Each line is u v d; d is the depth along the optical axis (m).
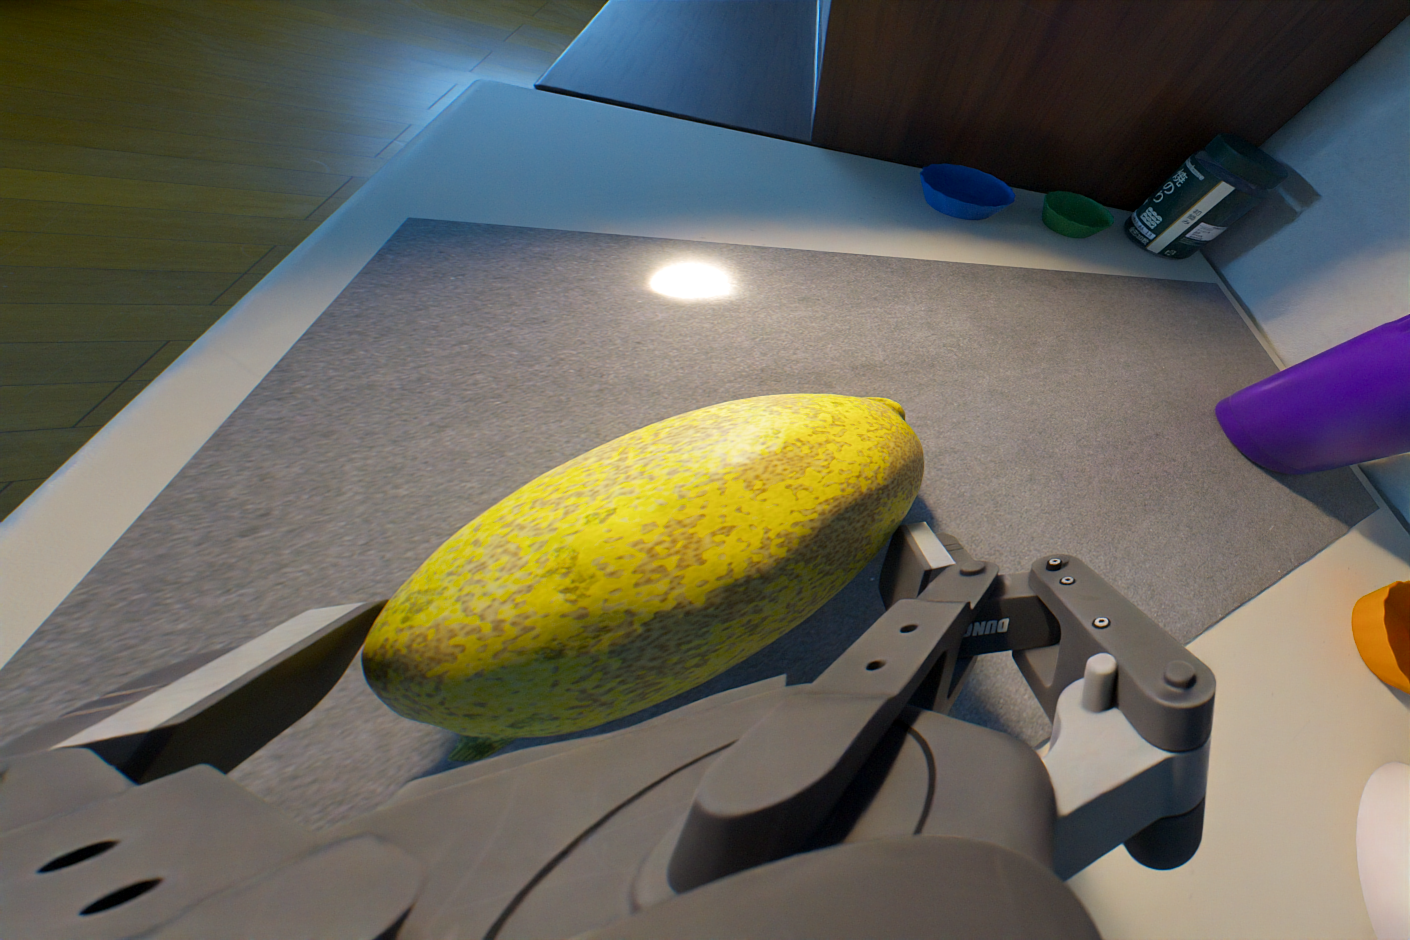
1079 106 0.309
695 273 0.181
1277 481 0.263
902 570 0.110
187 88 0.710
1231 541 0.216
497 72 1.006
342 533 0.099
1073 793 0.055
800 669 0.118
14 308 0.496
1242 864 0.135
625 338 0.153
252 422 0.104
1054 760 0.059
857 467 0.109
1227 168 0.322
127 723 0.051
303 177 0.702
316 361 0.115
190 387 0.104
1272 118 0.378
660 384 0.148
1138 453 0.227
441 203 0.155
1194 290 0.385
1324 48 0.323
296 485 0.101
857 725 0.050
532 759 0.050
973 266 0.266
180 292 0.561
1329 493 0.279
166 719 0.052
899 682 0.060
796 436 0.106
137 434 0.096
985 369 0.217
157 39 0.737
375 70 0.876
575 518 0.081
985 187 0.317
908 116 0.279
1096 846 0.054
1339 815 0.157
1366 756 0.176
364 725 0.086
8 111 0.598
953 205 0.278
